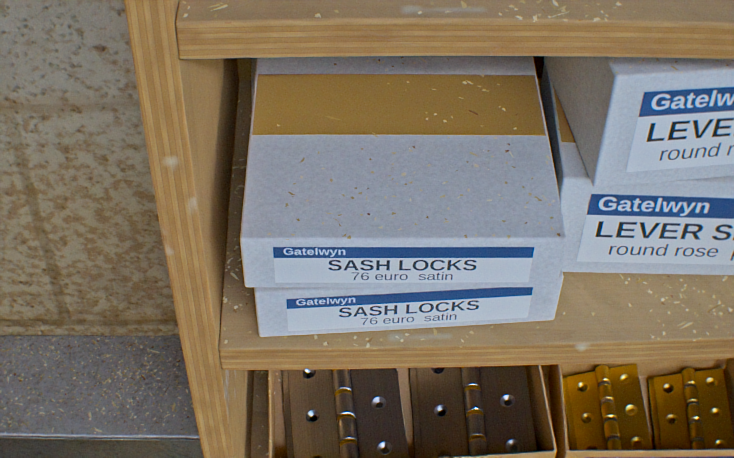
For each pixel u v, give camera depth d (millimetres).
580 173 548
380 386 758
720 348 571
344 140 563
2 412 851
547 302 562
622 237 574
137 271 849
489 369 771
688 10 424
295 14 419
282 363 569
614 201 556
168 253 508
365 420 742
